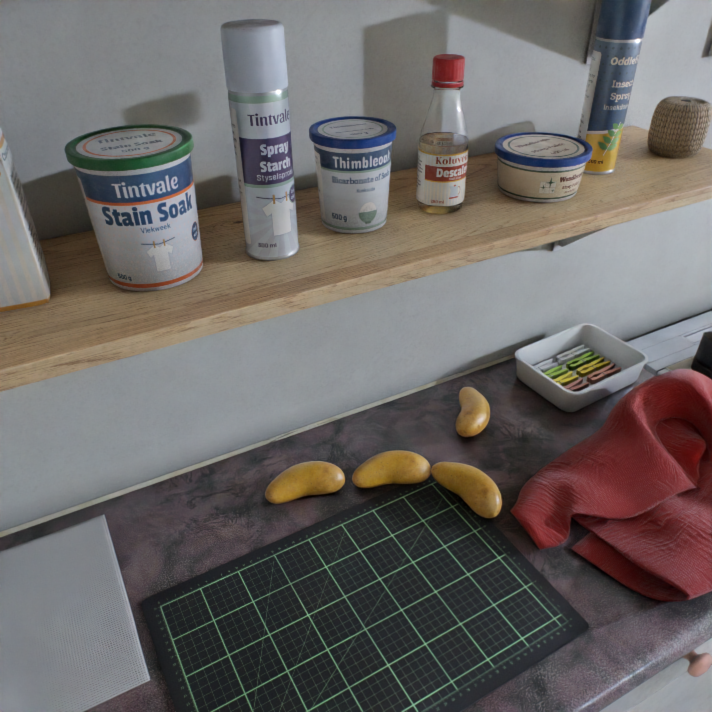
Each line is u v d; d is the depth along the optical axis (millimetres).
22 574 820
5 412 793
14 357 521
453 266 678
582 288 1209
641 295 1311
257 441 1015
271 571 817
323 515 896
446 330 1092
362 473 917
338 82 782
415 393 1119
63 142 674
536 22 871
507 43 866
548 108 955
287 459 988
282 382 979
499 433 1031
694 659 826
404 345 1062
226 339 892
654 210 790
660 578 761
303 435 1033
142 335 548
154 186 553
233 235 711
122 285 608
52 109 654
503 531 869
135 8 644
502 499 916
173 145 564
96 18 633
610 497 879
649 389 979
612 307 1285
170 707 682
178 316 570
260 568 821
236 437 990
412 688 693
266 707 678
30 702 687
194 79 703
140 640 745
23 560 838
